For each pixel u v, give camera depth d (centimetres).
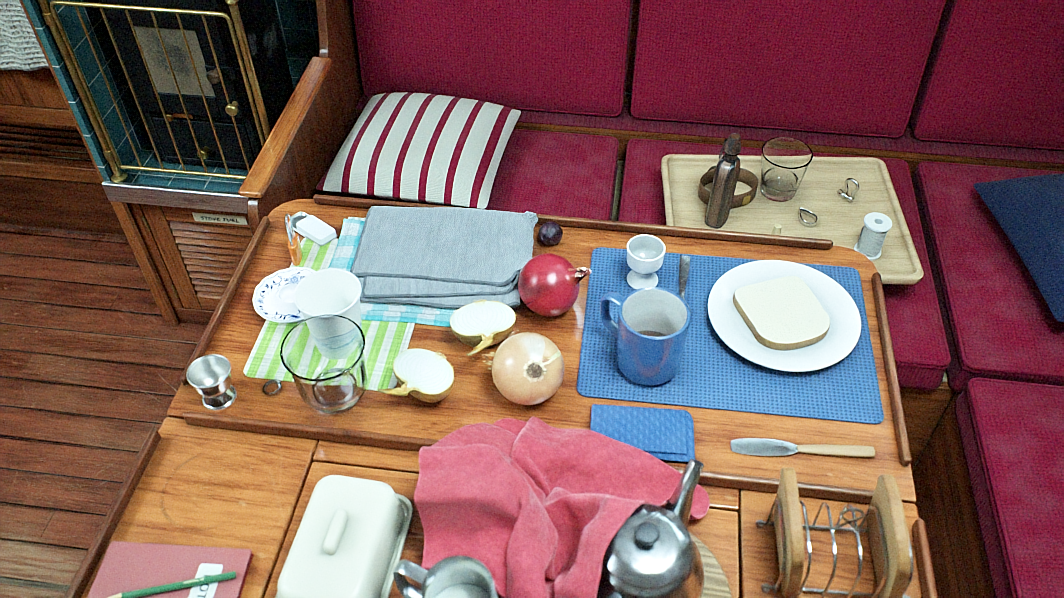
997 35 173.0
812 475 102.3
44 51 163.7
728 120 193.1
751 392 109.9
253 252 126.3
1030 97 179.5
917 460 173.9
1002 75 177.5
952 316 159.2
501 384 105.5
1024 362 151.5
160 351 211.8
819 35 177.0
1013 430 141.9
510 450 102.2
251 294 122.1
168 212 191.1
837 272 123.7
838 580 93.8
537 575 86.8
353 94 198.6
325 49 180.8
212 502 100.5
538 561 87.5
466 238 125.7
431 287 119.8
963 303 160.6
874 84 182.6
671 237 129.1
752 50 180.9
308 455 104.6
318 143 180.0
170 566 94.3
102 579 93.4
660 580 81.1
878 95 184.1
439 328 117.7
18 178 229.2
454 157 173.0
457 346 115.6
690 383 110.9
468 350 115.1
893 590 87.5
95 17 172.1
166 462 104.1
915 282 153.4
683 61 185.1
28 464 191.2
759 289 118.8
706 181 170.2
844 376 111.5
